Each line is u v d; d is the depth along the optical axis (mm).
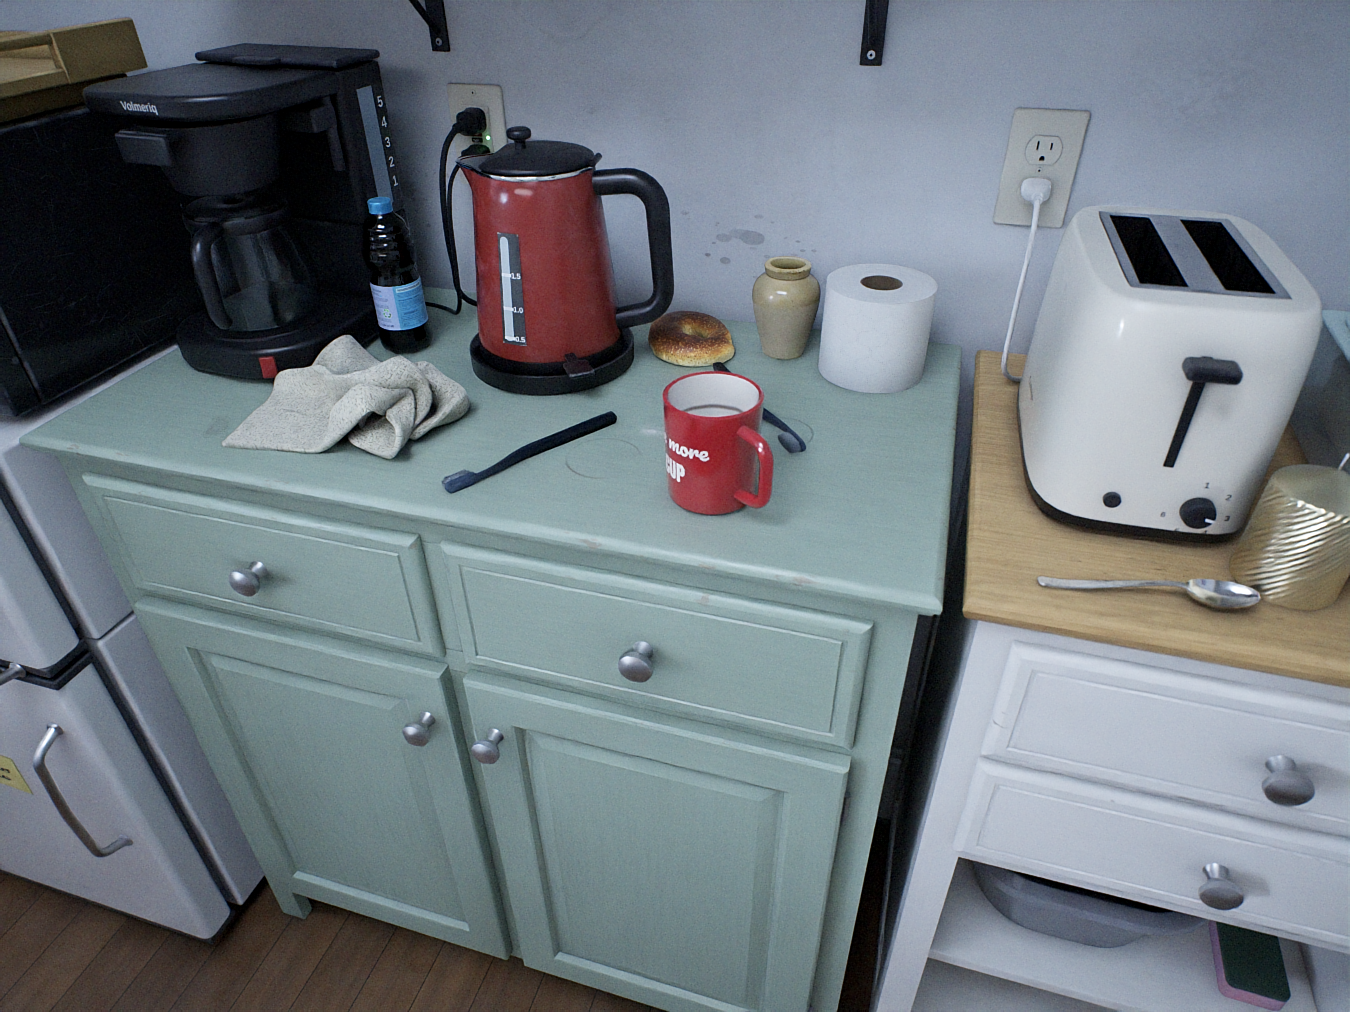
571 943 1113
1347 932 725
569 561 751
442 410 838
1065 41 821
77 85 918
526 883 1053
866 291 869
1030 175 889
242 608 919
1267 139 818
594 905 1041
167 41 1096
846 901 911
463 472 772
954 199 928
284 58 895
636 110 974
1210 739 656
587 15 933
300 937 1343
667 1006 1125
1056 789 732
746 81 923
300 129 881
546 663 821
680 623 739
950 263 966
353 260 1004
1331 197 828
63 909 1386
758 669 742
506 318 880
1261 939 961
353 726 976
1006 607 637
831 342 900
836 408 876
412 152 1082
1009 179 897
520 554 762
